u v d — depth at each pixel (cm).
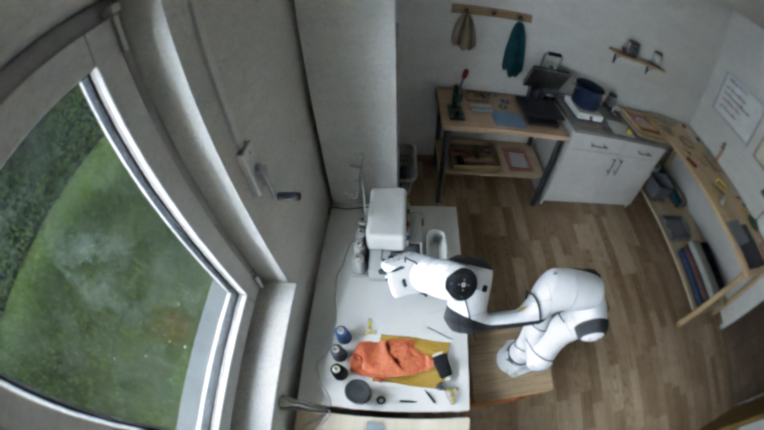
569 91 217.5
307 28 91.1
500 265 218.4
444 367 102.4
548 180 238.1
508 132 194.7
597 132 183.3
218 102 57.3
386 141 130.7
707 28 123.3
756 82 96.5
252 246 88.6
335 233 149.1
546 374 117.5
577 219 243.7
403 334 116.7
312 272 137.2
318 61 101.8
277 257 96.6
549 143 233.2
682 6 121.4
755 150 116.2
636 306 185.1
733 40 108.3
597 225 238.6
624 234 230.6
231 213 76.1
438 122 249.6
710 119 173.3
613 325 178.6
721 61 135.6
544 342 89.2
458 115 199.6
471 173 235.3
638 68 183.3
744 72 108.6
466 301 65.1
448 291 58.8
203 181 66.6
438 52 207.1
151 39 36.9
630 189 227.6
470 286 59.5
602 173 217.4
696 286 158.3
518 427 143.7
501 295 202.9
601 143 194.1
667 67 172.0
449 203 258.0
